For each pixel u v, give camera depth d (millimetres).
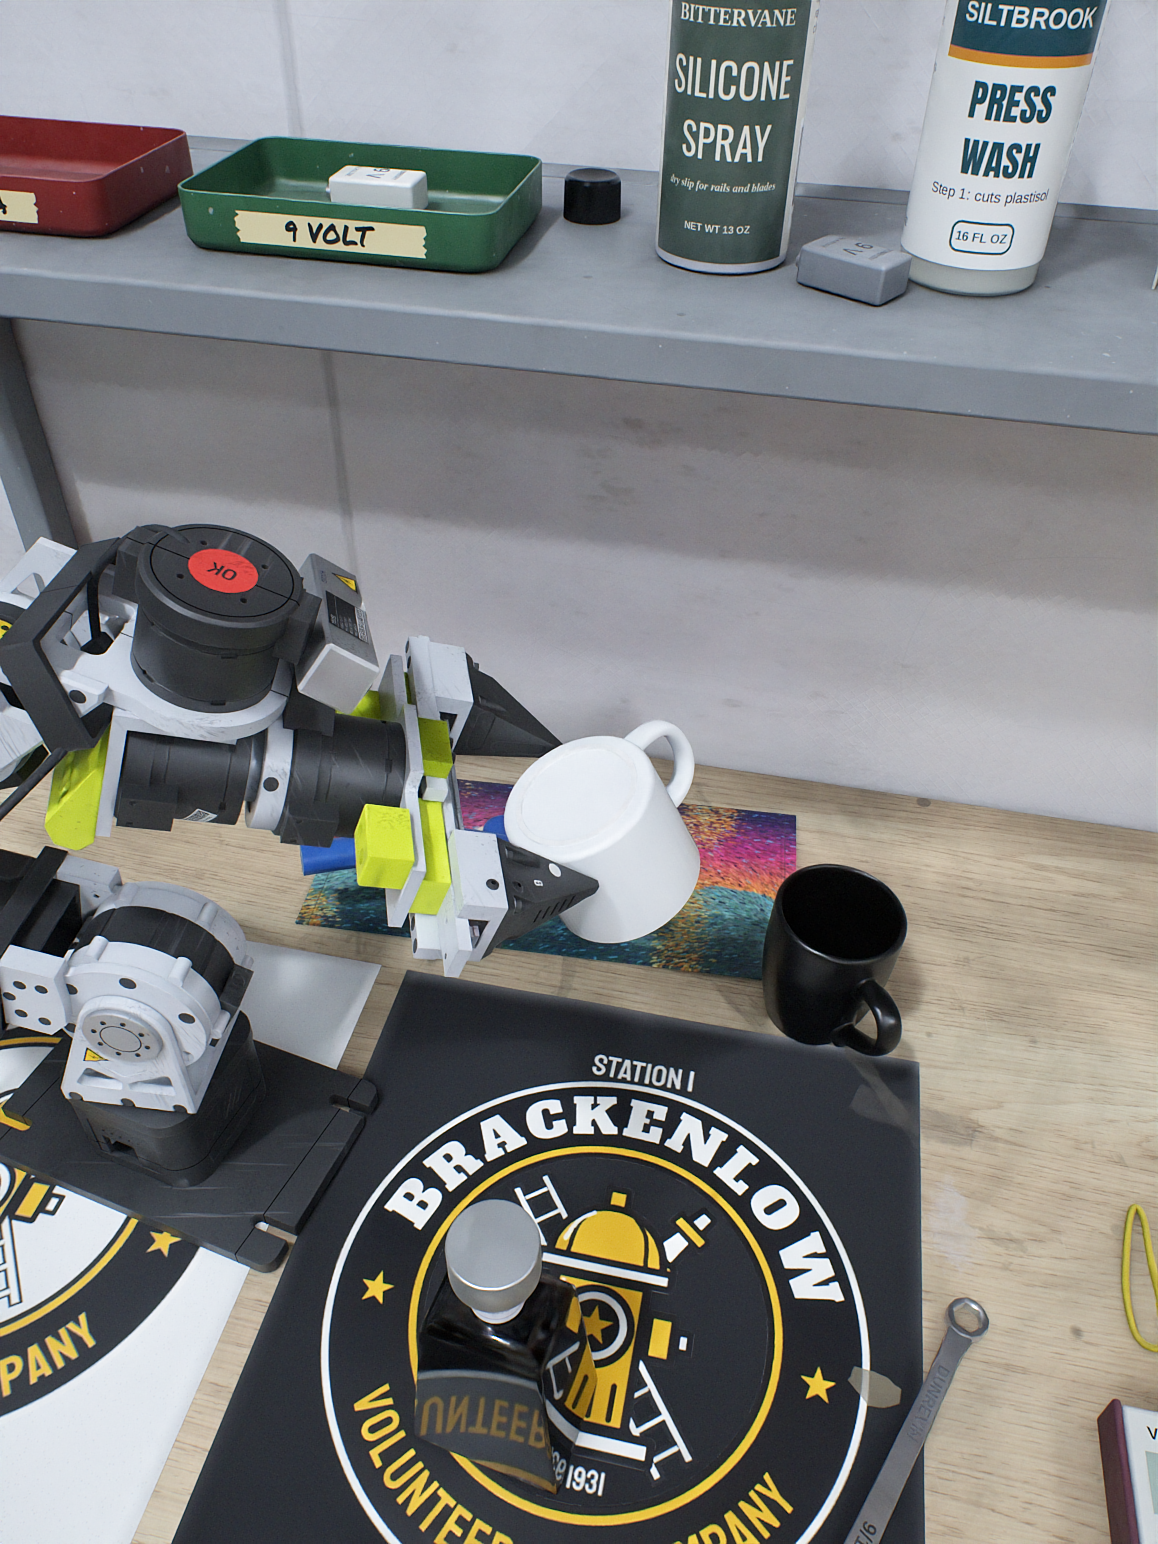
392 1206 688
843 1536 564
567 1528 564
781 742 978
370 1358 622
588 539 889
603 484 856
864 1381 619
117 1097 640
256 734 516
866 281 527
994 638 873
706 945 841
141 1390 608
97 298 549
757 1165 712
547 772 604
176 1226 663
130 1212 673
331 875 886
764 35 493
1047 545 816
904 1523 569
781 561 867
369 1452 588
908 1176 709
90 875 623
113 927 599
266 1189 682
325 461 892
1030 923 866
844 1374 621
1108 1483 577
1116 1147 727
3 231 589
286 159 639
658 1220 683
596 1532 563
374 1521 565
